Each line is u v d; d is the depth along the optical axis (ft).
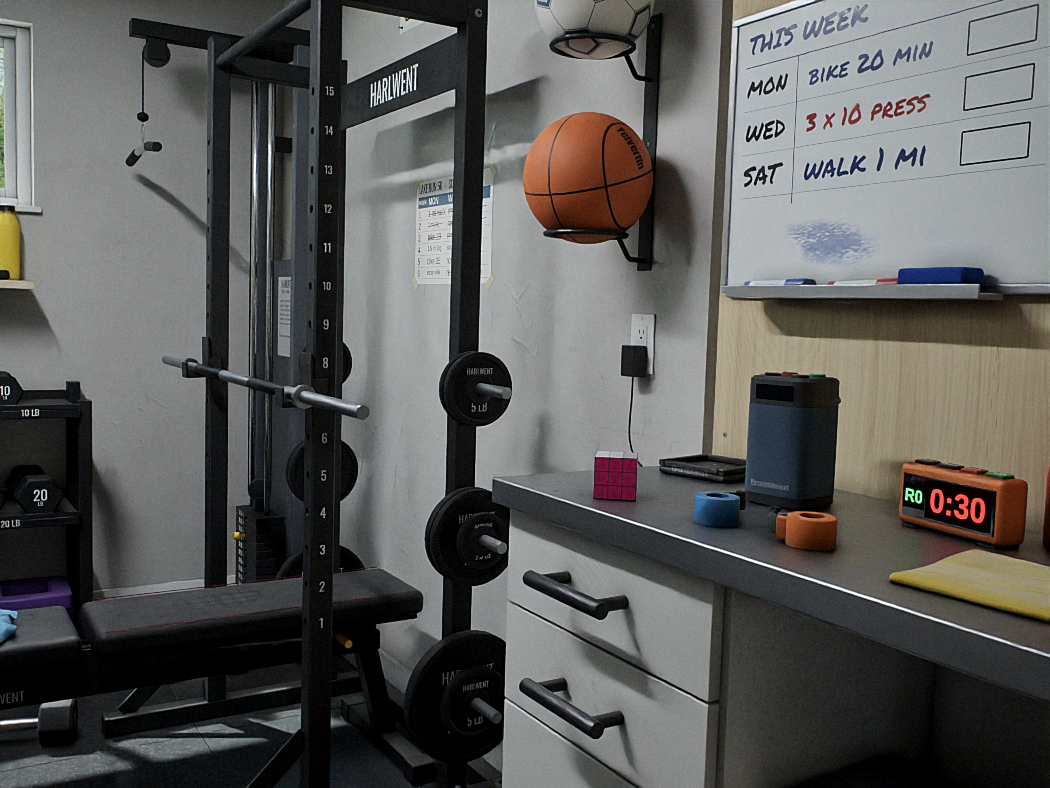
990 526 3.658
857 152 4.700
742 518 4.080
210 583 8.930
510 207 7.741
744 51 5.322
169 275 11.814
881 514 4.256
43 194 11.048
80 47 11.116
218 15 11.854
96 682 7.200
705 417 5.903
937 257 4.344
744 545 3.599
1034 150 3.963
